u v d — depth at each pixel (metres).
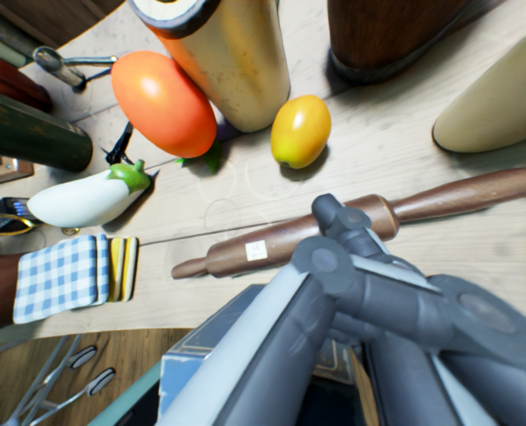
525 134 0.133
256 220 0.229
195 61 0.144
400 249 0.170
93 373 1.500
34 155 0.326
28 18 1.317
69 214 0.264
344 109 0.197
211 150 0.256
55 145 0.331
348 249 0.078
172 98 0.166
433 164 0.166
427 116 0.171
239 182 0.242
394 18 0.131
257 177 0.232
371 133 0.185
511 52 0.119
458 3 0.135
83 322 0.338
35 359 1.734
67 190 0.261
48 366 1.226
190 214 0.272
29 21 1.329
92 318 0.332
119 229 0.330
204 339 0.113
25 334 0.383
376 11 0.130
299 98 0.147
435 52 0.174
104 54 0.359
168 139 0.184
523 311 0.147
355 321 0.055
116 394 1.397
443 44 0.173
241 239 0.187
